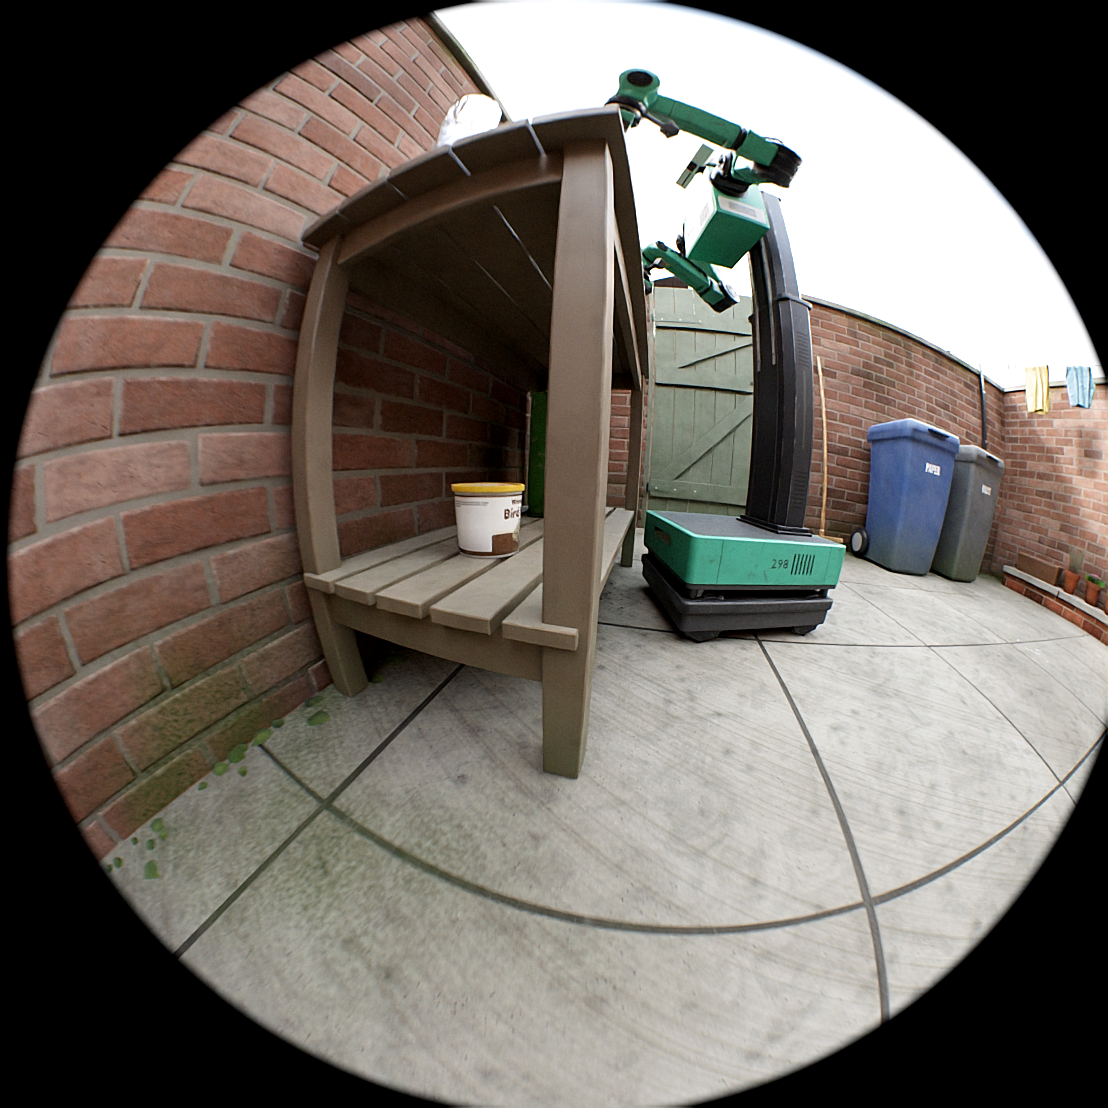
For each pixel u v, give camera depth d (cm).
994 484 79.2
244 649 28.4
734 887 17.4
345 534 47.0
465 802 28.3
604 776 33.5
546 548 26.0
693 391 176.1
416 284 42.0
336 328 29.5
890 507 123.5
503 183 18.2
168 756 12.8
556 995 8.6
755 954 9.6
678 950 12.1
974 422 106.1
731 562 58.8
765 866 18.7
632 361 72.7
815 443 162.4
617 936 14.3
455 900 16.7
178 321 10.7
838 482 163.6
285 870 12.9
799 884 15.3
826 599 62.1
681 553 63.6
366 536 51.9
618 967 11.2
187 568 20.2
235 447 24.9
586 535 24.9
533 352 85.2
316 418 31.3
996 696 24.7
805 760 31.5
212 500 23.0
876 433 129.1
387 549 49.9
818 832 20.5
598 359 21.1
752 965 8.6
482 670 54.3
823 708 41.0
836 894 12.3
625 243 33.1
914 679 41.5
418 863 19.8
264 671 31.1
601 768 34.8
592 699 48.3
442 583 36.1
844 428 153.2
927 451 96.7
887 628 65.4
